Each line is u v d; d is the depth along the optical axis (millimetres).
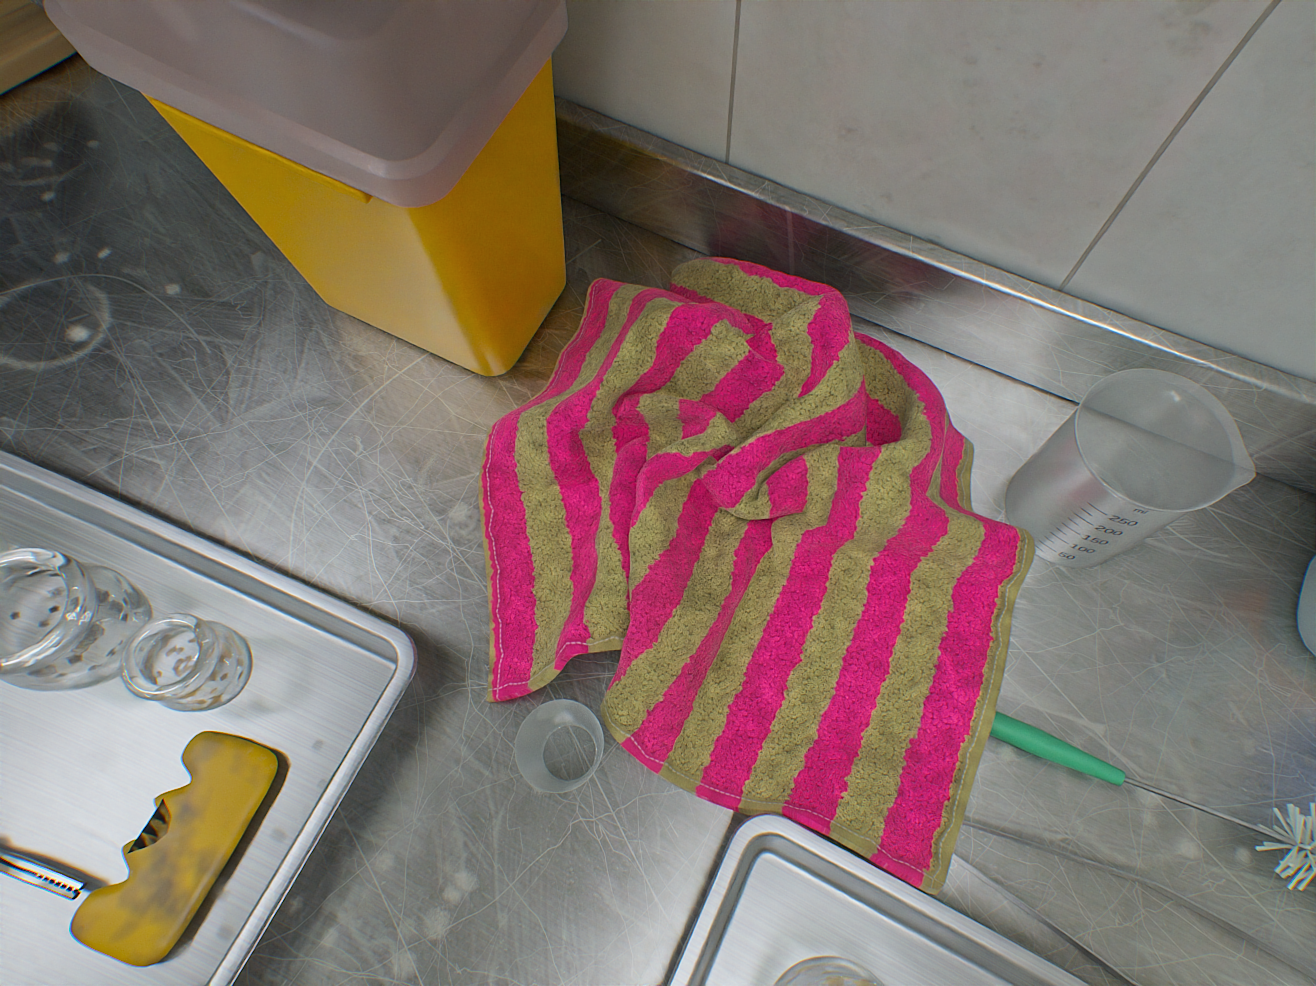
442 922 404
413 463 492
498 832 418
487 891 408
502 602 455
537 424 459
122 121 583
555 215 467
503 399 508
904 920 398
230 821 410
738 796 412
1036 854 415
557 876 411
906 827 397
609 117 499
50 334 522
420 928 403
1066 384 496
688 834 418
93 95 590
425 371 514
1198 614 460
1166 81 343
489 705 440
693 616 419
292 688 443
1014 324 472
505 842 416
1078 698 443
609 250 548
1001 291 455
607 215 559
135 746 432
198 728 435
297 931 403
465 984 394
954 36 364
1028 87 369
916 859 387
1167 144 363
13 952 402
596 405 449
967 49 366
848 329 452
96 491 450
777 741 427
